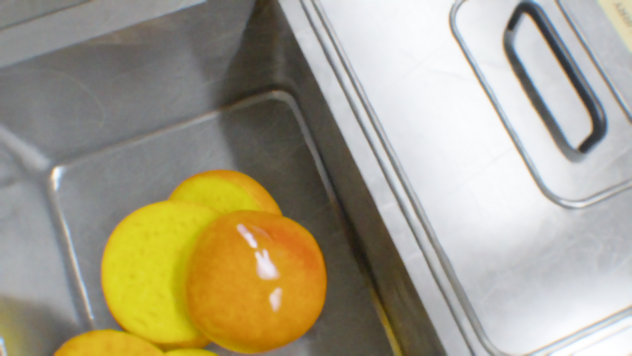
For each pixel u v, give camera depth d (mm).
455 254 382
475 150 403
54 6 445
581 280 379
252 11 476
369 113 406
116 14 441
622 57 425
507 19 432
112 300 469
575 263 382
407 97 413
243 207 479
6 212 450
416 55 422
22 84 451
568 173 399
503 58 423
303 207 555
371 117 406
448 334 372
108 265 468
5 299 398
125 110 527
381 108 410
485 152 402
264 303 438
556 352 366
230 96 570
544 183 394
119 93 503
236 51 513
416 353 471
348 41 425
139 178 560
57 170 559
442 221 388
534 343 367
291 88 575
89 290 529
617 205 394
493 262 381
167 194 556
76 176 559
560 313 373
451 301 374
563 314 373
